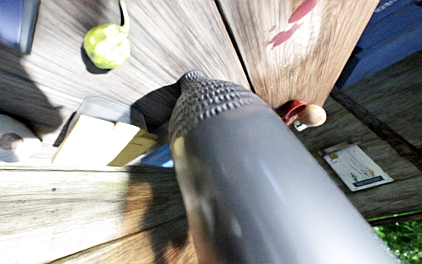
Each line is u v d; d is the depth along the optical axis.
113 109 0.217
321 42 0.222
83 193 0.320
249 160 0.084
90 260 0.267
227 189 0.082
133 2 0.119
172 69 0.188
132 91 0.199
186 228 0.507
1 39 0.105
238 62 0.210
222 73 0.220
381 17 0.903
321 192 0.073
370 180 1.121
